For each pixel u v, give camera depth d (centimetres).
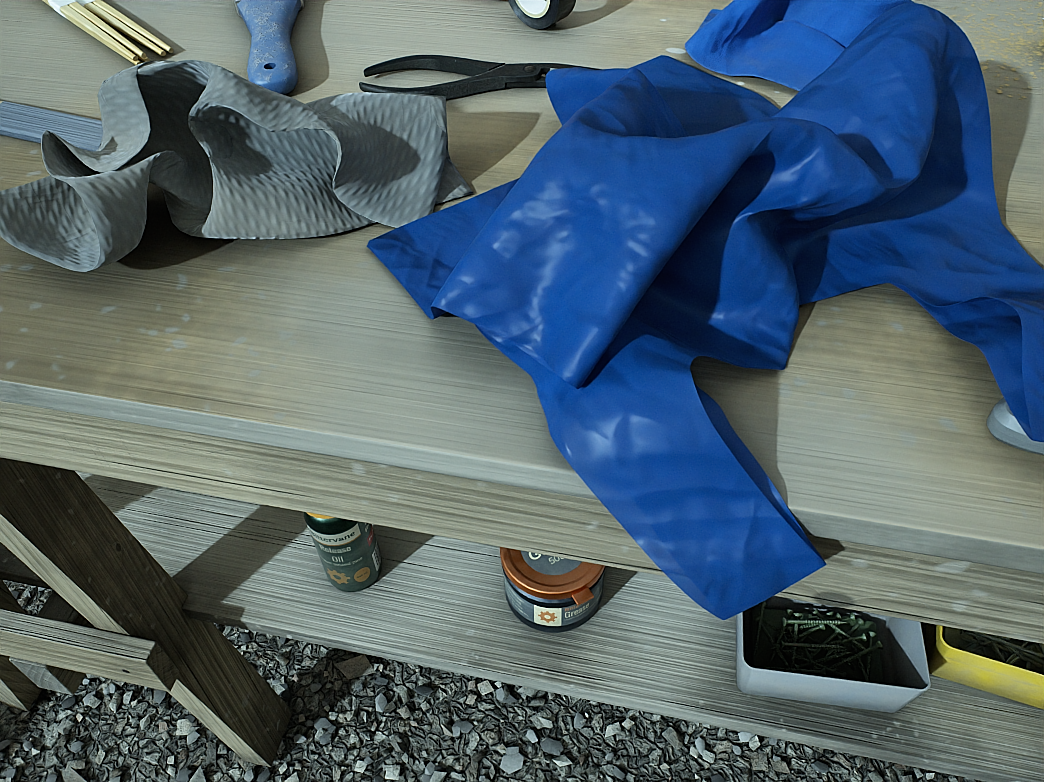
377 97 47.3
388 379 39.8
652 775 104.1
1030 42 58.9
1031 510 34.1
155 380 40.2
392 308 43.0
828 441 36.7
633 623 86.0
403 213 47.6
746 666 75.6
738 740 106.5
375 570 88.7
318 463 41.6
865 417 37.5
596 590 83.7
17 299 44.3
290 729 109.3
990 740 77.5
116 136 45.2
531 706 110.3
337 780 104.8
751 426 37.3
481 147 52.4
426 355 40.8
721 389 38.8
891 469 35.6
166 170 44.1
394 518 43.9
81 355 41.4
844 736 78.1
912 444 36.4
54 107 57.1
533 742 106.9
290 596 89.1
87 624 92.7
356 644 85.5
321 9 65.7
